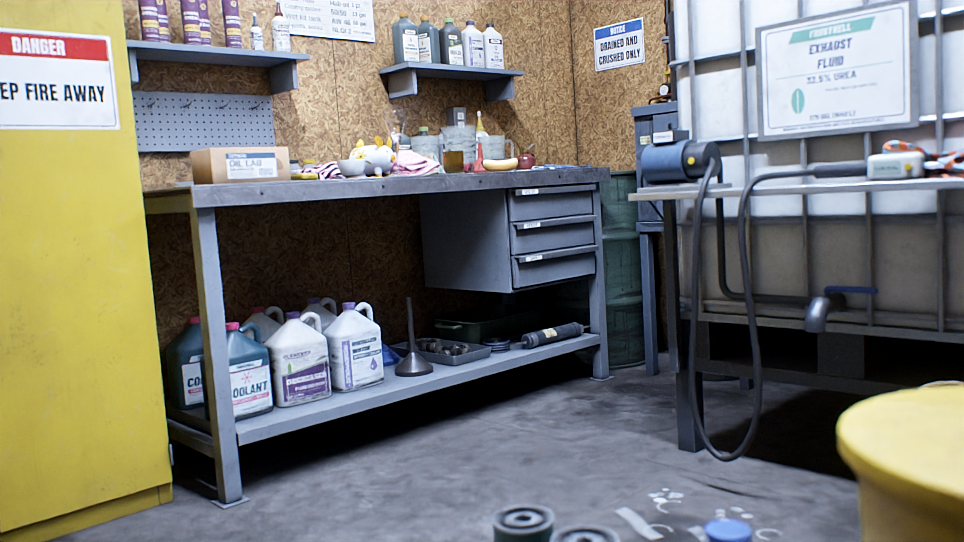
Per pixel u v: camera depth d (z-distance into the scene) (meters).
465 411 3.028
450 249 3.208
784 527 1.872
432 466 2.444
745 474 2.216
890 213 1.927
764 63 2.085
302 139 3.047
